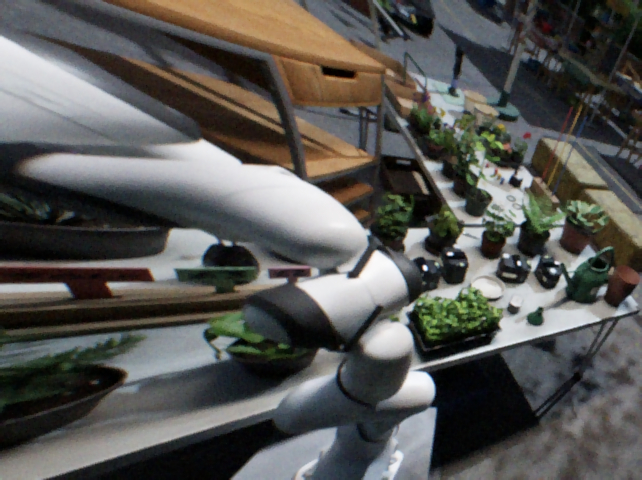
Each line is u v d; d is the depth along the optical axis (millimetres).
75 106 649
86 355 815
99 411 879
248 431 1441
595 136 6208
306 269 1038
